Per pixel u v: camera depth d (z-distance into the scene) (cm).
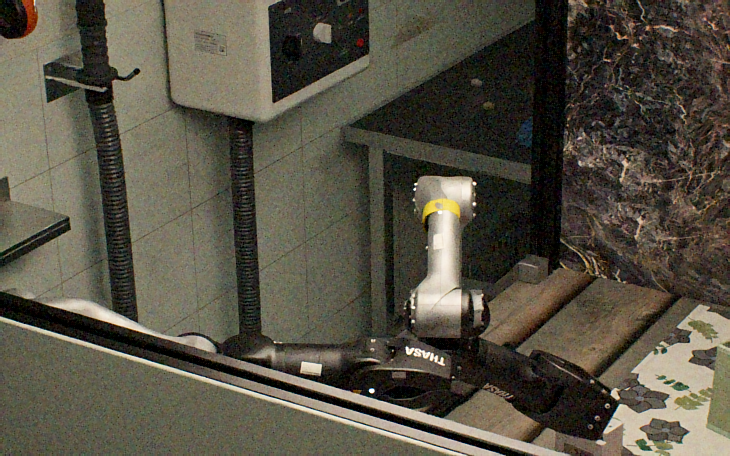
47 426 166.5
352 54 369.2
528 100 419.8
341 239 433.9
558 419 238.9
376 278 426.1
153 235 370.7
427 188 243.6
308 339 432.1
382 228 419.0
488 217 497.0
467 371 235.5
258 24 341.4
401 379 221.5
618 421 249.9
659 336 296.2
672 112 295.8
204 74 353.2
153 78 358.4
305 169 413.1
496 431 270.5
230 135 364.0
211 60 350.8
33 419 167.1
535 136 306.7
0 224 321.4
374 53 426.3
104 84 329.3
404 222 458.0
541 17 296.8
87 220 351.6
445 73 437.2
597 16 295.9
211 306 394.4
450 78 434.0
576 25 298.6
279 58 347.4
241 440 153.7
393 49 433.2
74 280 352.7
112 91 332.0
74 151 343.5
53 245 344.9
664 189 302.4
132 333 161.1
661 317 302.2
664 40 291.3
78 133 343.2
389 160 413.2
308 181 415.4
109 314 224.9
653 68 294.3
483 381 236.9
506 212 505.7
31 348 163.2
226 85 351.3
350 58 368.9
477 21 465.0
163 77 361.0
